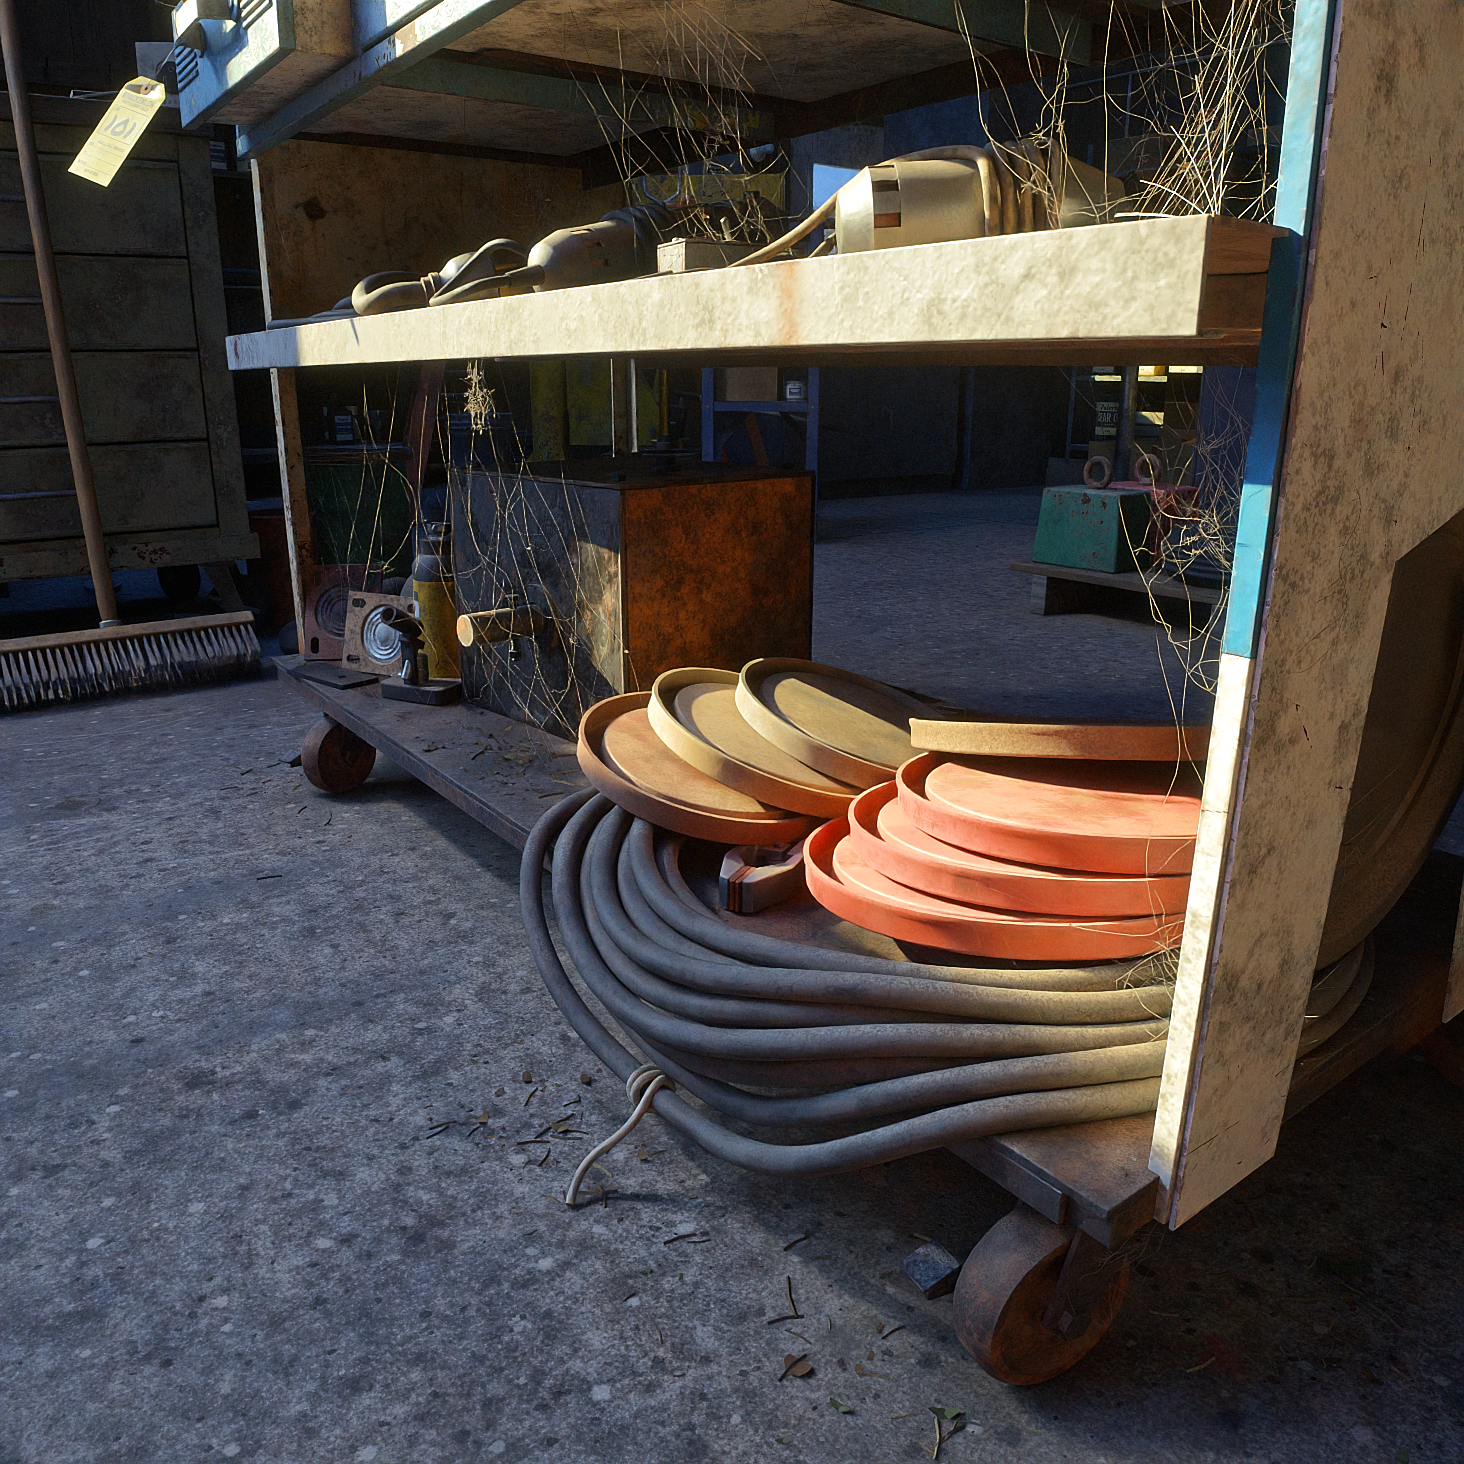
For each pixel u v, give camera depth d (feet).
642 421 13.106
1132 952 2.060
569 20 3.042
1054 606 8.420
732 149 4.371
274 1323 2.057
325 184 4.619
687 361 5.195
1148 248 1.289
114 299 6.599
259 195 4.431
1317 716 1.596
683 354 4.055
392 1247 2.251
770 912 2.605
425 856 4.127
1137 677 6.643
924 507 15.445
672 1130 2.621
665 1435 1.842
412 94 3.828
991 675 6.672
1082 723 3.180
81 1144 2.538
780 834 2.769
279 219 4.550
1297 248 1.319
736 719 3.037
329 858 4.104
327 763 4.663
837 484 16.412
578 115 4.172
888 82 3.684
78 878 3.920
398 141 4.511
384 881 3.919
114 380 6.708
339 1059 2.885
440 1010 3.117
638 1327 2.063
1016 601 8.908
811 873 2.425
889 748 3.023
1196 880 1.590
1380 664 1.896
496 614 3.664
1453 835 4.320
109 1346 1.992
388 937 3.525
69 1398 1.881
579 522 3.536
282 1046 2.938
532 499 3.695
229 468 7.237
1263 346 1.375
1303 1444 1.807
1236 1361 1.975
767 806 2.829
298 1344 2.011
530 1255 2.236
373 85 3.320
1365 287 1.398
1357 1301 2.101
